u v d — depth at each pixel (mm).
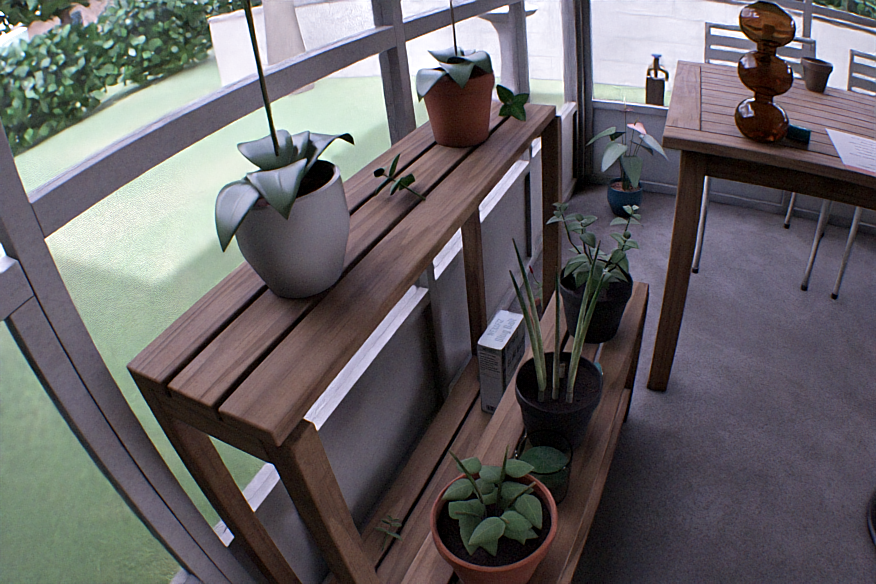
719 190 2291
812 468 1133
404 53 959
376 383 1133
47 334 445
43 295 436
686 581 980
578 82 2278
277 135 549
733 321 1640
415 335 1263
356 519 1149
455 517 586
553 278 1224
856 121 1111
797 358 1457
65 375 470
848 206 1993
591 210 2332
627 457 1285
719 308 1703
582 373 824
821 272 1792
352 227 685
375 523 1074
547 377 828
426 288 1242
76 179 449
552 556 682
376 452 1185
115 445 539
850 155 916
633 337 1025
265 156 529
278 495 845
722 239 2048
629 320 1068
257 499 811
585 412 751
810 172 907
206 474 595
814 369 1406
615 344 1016
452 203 709
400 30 930
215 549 713
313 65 742
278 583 760
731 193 2269
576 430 782
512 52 1532
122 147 493
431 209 701
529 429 815
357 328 518
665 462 1252
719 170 1061
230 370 485
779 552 975
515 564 556
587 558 1076
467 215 707
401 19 924
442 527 629
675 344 1340
